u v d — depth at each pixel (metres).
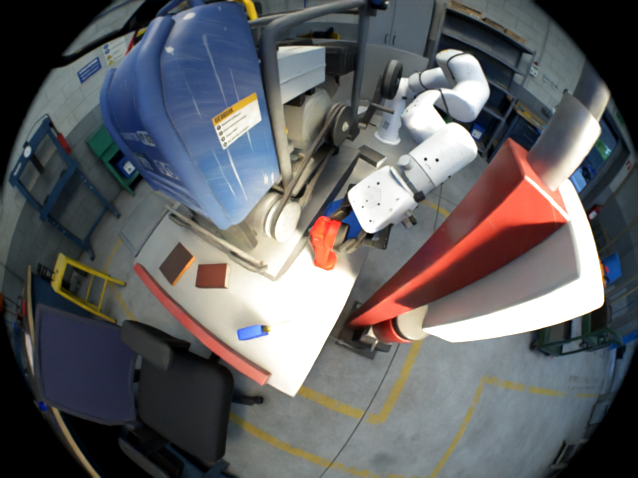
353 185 0.390
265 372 0.403
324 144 0.595
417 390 0.898
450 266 0.187
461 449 0.639
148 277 0.477
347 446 0.752
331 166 0.630
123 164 1.306
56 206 0.703
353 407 0.871
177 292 0.502
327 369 0.974
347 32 1.589
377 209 0.317
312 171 0.536
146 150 0.213
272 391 0.907
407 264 0.318
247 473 0.614
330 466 0.682
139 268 0.489
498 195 0.103
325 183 0.592
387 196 0.307
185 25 0.071
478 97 0.263
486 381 0.863
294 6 1.308
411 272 0.271
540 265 0.091
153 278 0.508
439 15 0.845
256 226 0.423
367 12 0.224
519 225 0.100
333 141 0.473
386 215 0.306
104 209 1.321
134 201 1.532
